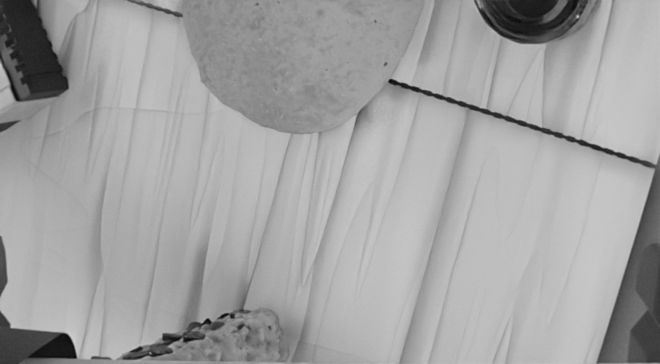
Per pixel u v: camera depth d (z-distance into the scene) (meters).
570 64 0.287
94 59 0.350
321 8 0.302
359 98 0.306
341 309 0.325
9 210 0.374
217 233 0.340
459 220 0.306
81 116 0.355
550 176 0.294
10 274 0.377
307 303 0.330
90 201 0.358
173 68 0.338
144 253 0.352
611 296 0.291
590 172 0.289
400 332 0.318
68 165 0.360
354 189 0.318
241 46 0.314
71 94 0.356
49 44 0.352
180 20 0.335
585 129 0.288
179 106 0.339
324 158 0.321
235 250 0.338
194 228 0.343
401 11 0.296
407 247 0.314
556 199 0.294
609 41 0.282
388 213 0.315
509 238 0.301
